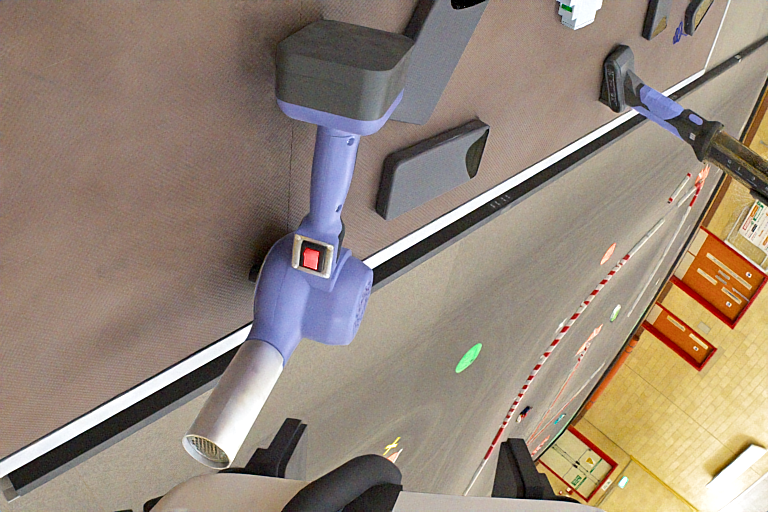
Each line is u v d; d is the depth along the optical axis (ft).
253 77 1.208
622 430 55.258
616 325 33.139
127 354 1.429
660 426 51.193
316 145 1.262
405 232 2.074
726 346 42.680
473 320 12.132
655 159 16.120
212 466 1.230
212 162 1.272
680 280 44.746
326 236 1.364
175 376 1.623
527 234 11.378
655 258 29.176
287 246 1.464
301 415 9.033
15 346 1.138
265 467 0.506
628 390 52.833
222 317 1.627
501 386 18.446
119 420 5.719
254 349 1.385
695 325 44.509
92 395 1.414
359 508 0.351
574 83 2.348
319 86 1.059
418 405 13.097
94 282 1.218
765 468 42.644
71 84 0.915
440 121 1.811
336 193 1.307
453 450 19.569
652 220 21.582
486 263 10.682
